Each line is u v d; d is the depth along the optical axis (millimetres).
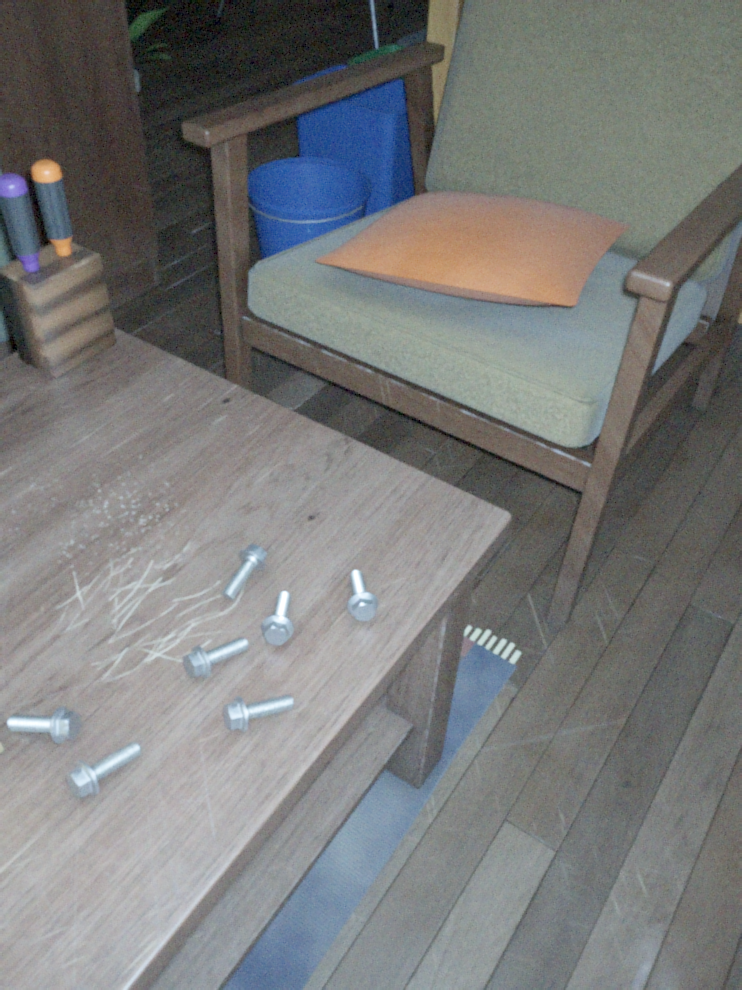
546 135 1487
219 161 1199
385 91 2065
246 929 848
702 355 1406
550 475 1184
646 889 1033
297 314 1270
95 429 911
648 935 995
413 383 1252
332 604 752
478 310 1238
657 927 1002
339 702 680
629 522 1494
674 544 1459
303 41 3400
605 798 1116
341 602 755
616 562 1423
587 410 1087
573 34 1412
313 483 865
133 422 923
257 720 666
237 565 781
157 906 562
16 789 616
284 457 892
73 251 951
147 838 595
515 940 984
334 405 1698
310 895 1007
